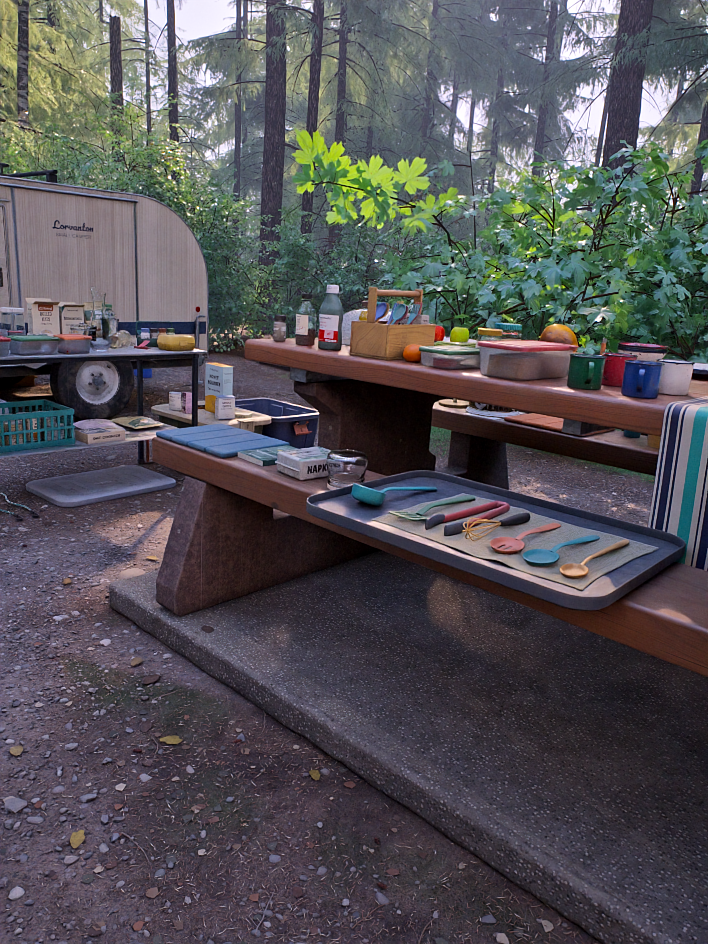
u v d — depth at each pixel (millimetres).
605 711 1895
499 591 1523
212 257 9972
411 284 6260
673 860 1414
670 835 1478
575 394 1749
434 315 7292
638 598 1353
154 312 5733
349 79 17303
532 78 24821
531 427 2969
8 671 2079
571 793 1579
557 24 26123
